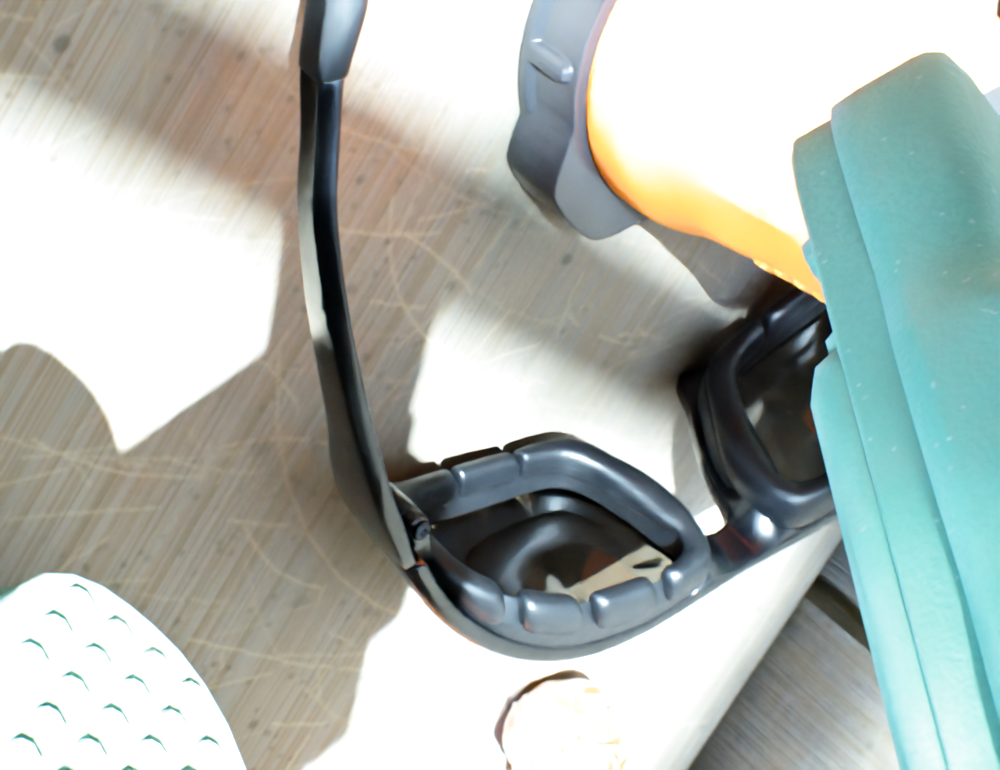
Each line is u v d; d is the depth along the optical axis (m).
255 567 0.452
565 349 0.473
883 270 0.143
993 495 0.127
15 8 0.357
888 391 0.137
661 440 0.507
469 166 0.430
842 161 0.150
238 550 0.447
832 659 0.578
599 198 0.434
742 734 0.589
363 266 0.428
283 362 0.428
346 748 0.497
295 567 0.459
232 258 0.408
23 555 0.415
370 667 0.488
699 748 0.580
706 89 0.401
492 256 0.446
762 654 0.575
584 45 0.412
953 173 0.145
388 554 0.428
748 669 0.574
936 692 0.122
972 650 0.123
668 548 0.472
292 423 0.438
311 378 0.435
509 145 0.432
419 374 0.451
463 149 0.427
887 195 0.146
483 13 0.413
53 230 0.382
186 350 0.413
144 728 0.183
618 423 0.495
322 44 0.376
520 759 0.508
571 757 0.507
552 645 0.451
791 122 0.392
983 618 0.123
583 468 0.470
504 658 0.514
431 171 0.425
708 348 0.500
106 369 0.404
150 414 0.416
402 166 0.421
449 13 0.409
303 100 0.381
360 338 0.437
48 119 0.371
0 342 0.388
